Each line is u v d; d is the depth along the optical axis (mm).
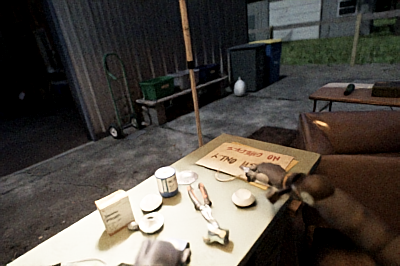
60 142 3879
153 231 717
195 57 5072
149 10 4043
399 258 399
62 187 2560
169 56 4549
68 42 3198
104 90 3701
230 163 1026
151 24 4123
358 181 1105
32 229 1993
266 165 659
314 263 1399
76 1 3184
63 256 685
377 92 1808
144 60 4149
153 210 822
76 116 5318
